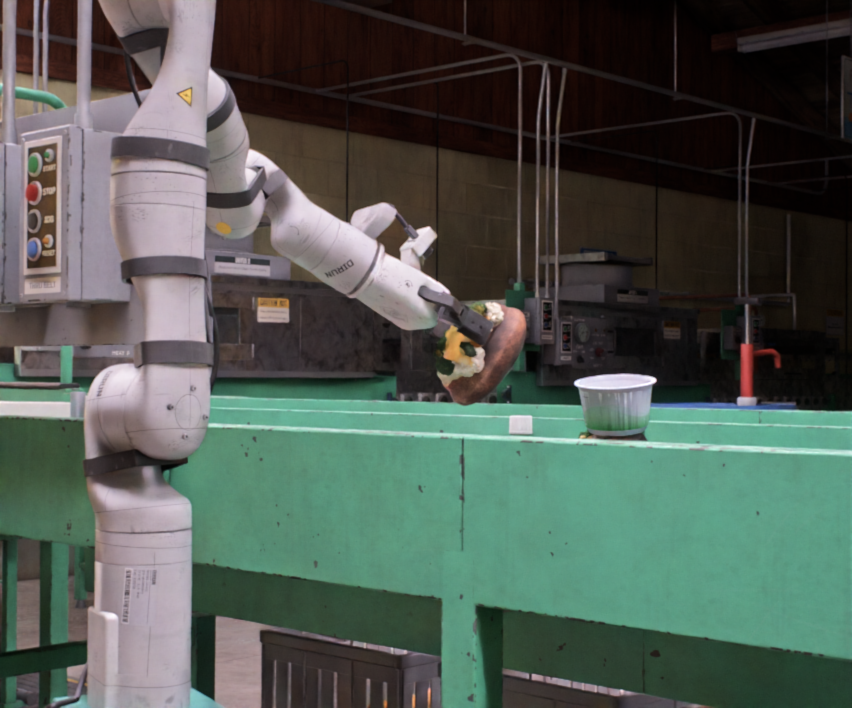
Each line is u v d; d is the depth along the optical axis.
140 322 1.923
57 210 1.879
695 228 11.264
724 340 8.608
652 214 10.827
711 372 9.748
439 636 2.084
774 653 1.718
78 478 2.091
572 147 10.165
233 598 2.399
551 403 7.458
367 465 1.688
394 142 8.781
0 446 2.236
